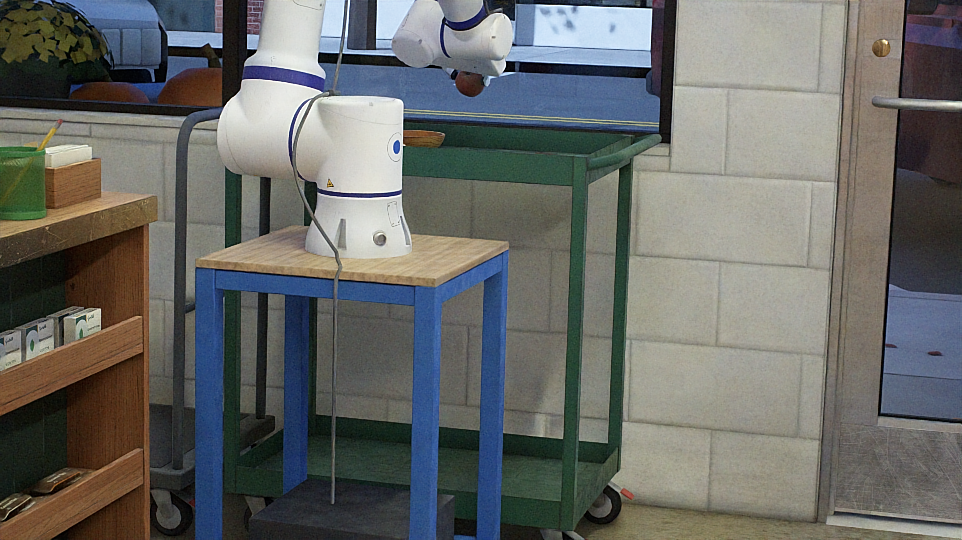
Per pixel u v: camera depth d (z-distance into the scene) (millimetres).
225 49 4722
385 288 3274
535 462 4381
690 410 4449
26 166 2703
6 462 2882
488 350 3677
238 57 4718
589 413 4518
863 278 4369
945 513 4403
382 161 3427
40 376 2684
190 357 4784
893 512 4436
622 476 4522
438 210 4541
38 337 2842
